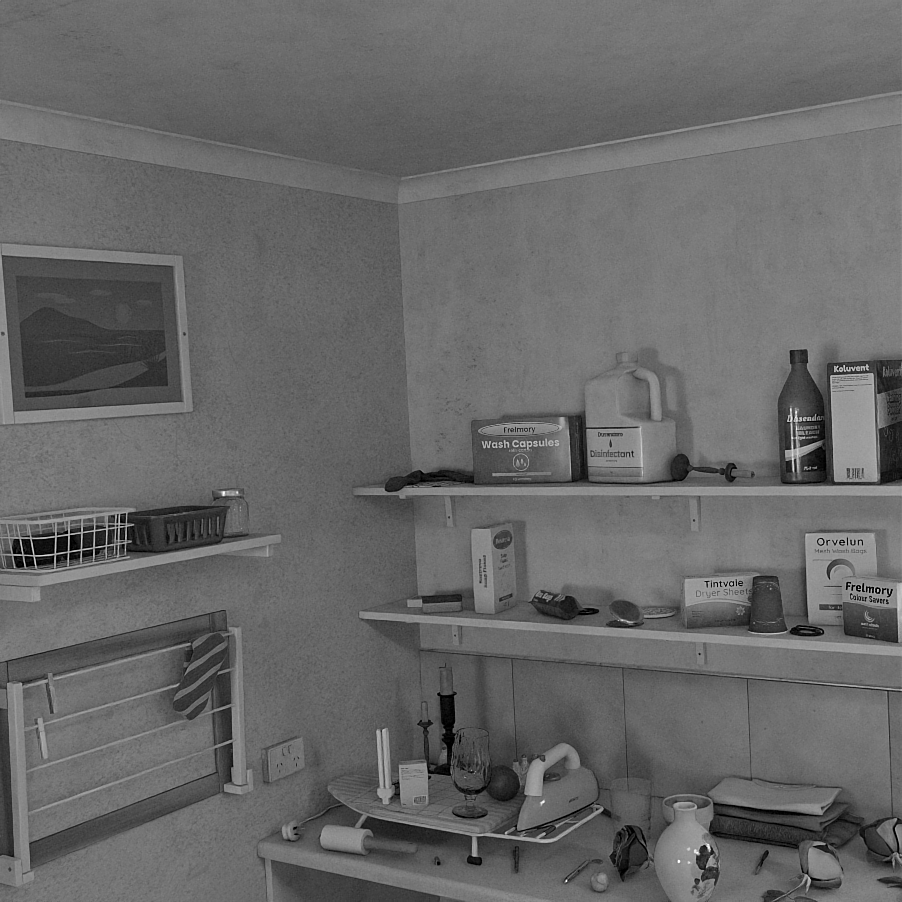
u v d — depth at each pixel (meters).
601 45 2.053
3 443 2.257
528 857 2.595
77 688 2.382
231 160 2.723
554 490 2.755
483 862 2.579
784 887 2.374
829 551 2.593
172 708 2.579
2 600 2.249
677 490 2.593
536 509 3.076
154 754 2.537
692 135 2.760
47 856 2.305
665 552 2.892
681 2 1.845
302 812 2.902
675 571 2.881
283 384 2.875
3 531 2.254
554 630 2.777
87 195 2.422
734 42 2.075
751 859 2.522
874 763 2.645
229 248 2.739
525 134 2.725
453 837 2.735
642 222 2.872
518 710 3.130
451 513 3.194
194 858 2.622
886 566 2.616
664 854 2.263
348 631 3.052
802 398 2.497
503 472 2.930
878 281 2.588
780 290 2.703
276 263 2.863
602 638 2.997
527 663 3.107
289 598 2.879
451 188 3.143
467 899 2.465
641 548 2.925
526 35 1.974
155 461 2.553
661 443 2.727
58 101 2.236
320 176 2.968
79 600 2.390
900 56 2.222
